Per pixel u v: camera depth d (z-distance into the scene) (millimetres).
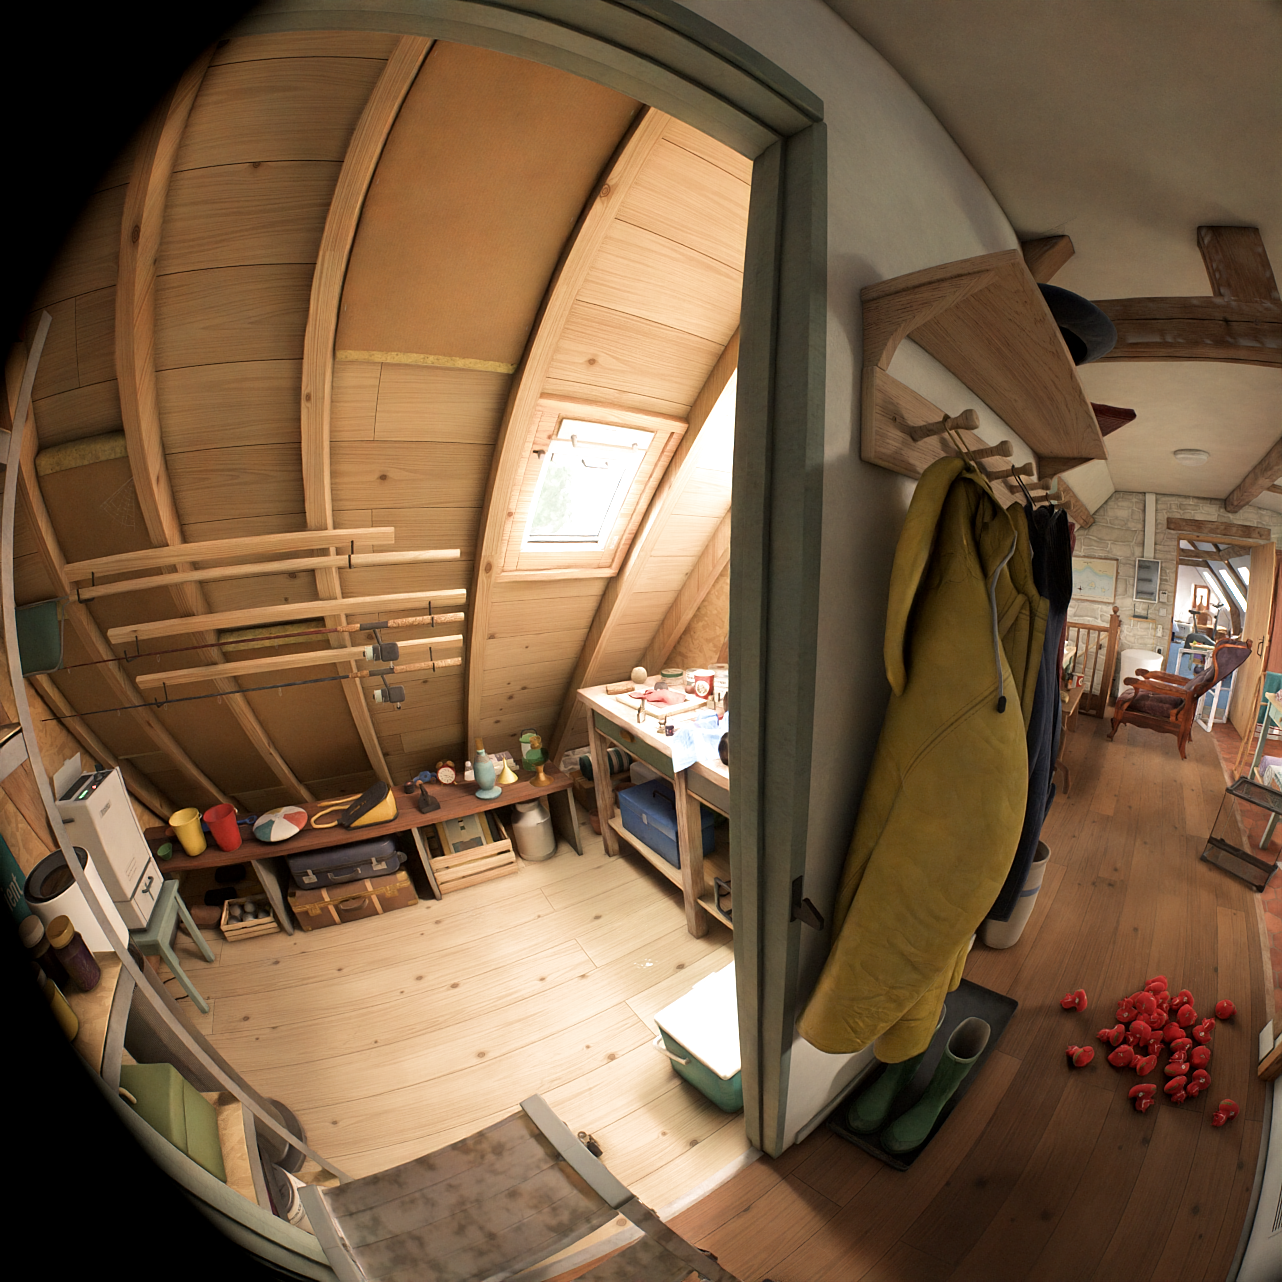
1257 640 3103
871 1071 948
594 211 627
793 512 432
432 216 469
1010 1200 448
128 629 363
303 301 428
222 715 834
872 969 475
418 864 1624
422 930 1246
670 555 1870
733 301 1074
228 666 728
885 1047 519
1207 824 1986
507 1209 170
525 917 1495
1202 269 766
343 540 817
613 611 1792
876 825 503
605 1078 870
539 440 1090
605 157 558
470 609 1403
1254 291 563
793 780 468
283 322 423
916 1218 457
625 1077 888
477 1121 587
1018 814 458
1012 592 469
